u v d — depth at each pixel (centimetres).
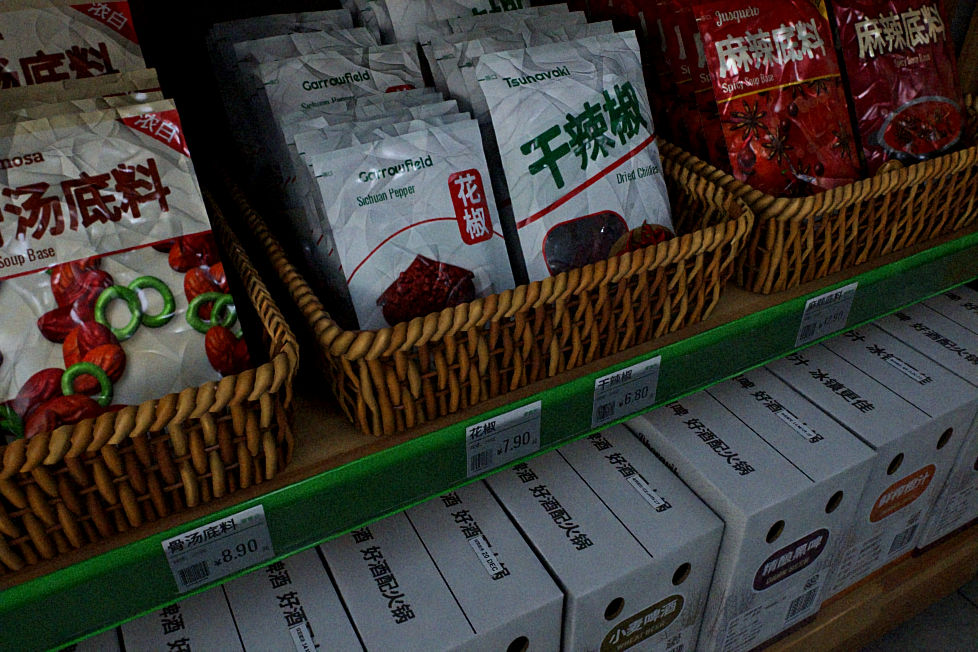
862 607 90.0
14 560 41.7
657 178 57.7
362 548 67.9
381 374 46.3
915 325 88.9
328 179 48.5
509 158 53.1
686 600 73.7
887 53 67.4
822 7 65.9
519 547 67.8
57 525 41.9
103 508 42.4
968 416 80.5
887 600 93.0
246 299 51.5
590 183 54.7
